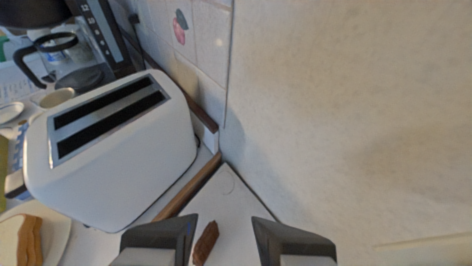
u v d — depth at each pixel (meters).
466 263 0.112
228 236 0.297
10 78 0.568
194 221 0.095
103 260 0.260
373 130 0.126
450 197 0.108
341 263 0.229
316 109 0.156
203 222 0.309
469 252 0.108
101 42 0.442
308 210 0.236
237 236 0.297
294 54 0.150
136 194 0.256
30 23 0.338
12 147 0.387
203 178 0.385
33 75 0.403
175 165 0.310
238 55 0.210
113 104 0.237
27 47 0.382
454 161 0.099
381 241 0.163
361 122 0.130
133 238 0.057
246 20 0.176
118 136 0.200
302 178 0.216
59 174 0.164
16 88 0.532
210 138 0.372
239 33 0.192
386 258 0.161
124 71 0.529
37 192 0.158
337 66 0.127
